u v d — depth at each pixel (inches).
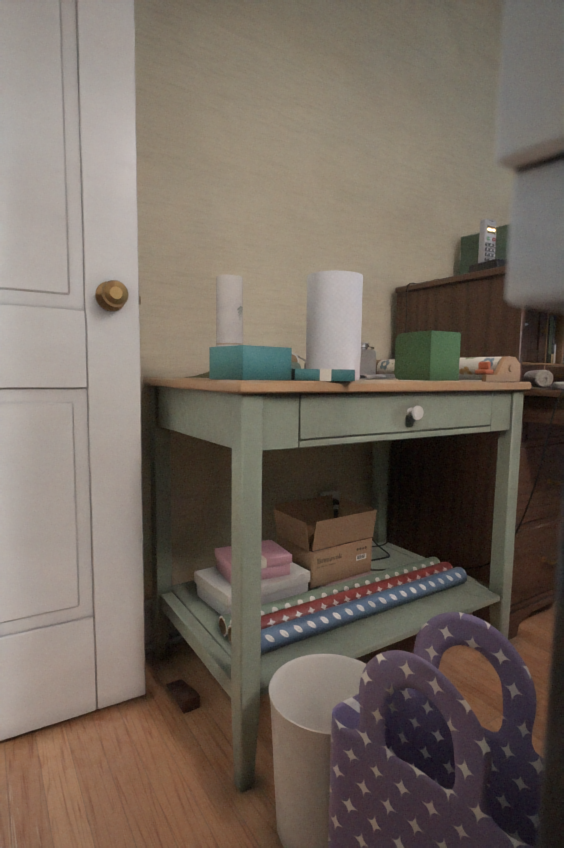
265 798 34.73
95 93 38.16
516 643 55.39
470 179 75.17
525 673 22.74
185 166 51.02
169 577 50.55
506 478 49.84
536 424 55.36
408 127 67.31
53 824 32.53
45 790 35.15
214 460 55.99
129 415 41.84
